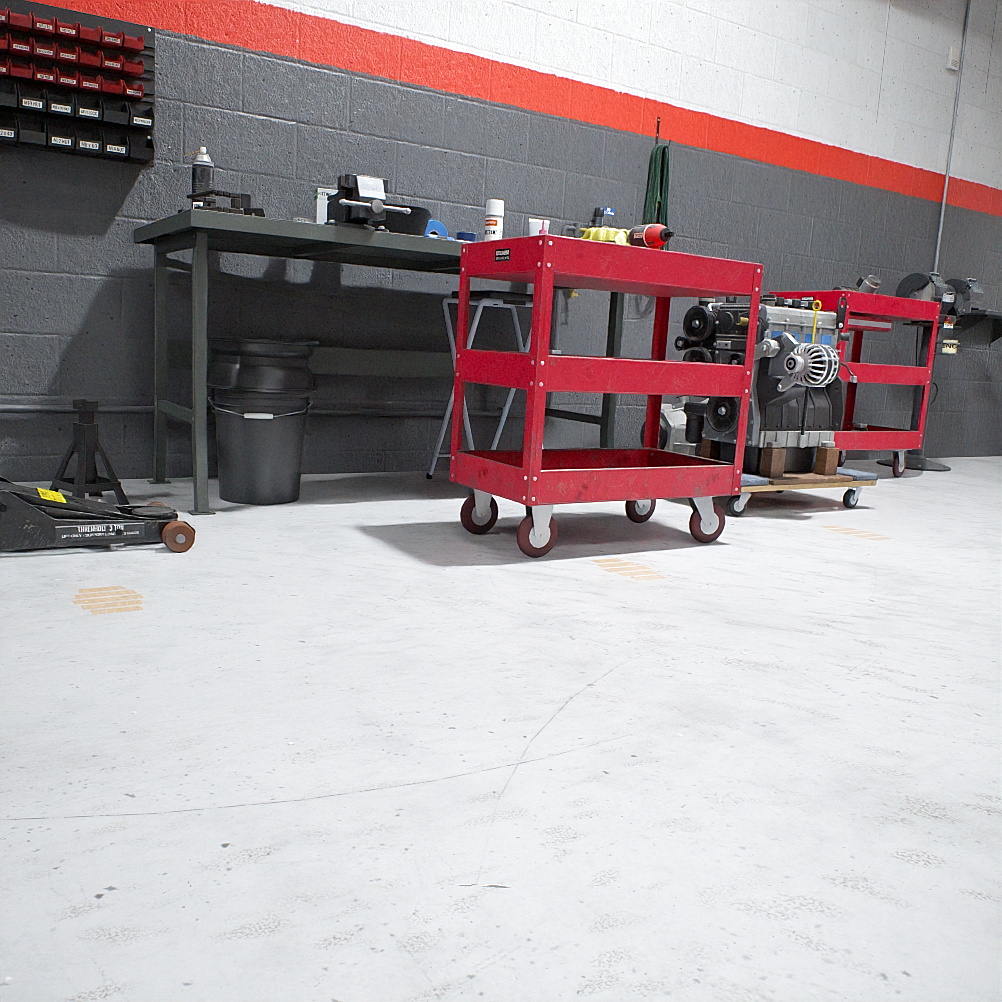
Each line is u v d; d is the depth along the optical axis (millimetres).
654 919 918
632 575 2317
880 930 919
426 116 3628
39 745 1208
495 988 805
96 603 1827
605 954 860
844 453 4960
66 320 3081
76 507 2222
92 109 2884
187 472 3383
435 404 3876
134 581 1998
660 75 4187
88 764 1165
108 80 3002
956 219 5525
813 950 882
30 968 792
